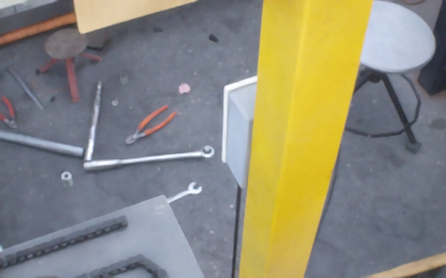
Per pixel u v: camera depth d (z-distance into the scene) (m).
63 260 0.847
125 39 2.359
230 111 0.630
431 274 1.764
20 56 2.299
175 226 0.886
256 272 0.749
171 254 0.859
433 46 1.806
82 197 1.922
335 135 0.559
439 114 2.165
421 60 1.767
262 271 0.724
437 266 1.726
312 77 0.482
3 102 2.155
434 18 2.492
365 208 1.919
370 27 1.848
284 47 0.476
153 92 2.195
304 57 0.460
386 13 1.892
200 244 1.833
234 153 0.662
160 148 2.046
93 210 1.894
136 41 2.353
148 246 0.865
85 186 1.947
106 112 2.135
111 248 0.861
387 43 1.807
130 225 0.885
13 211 1.881
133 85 2.214
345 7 0.438
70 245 0.862
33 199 1.911
